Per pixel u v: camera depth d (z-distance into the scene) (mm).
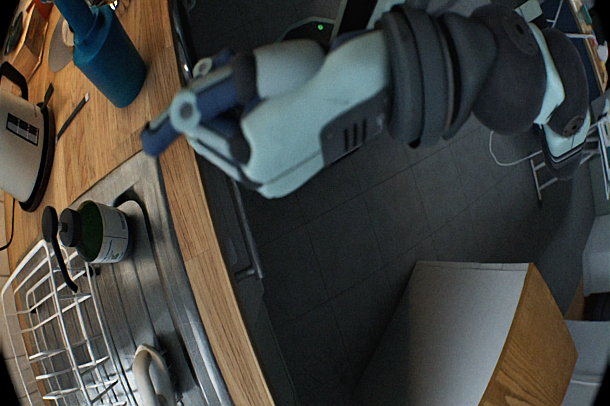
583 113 100
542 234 1473
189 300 340
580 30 707
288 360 1213
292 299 1246
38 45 310
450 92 117
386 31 121
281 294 1243
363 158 1351
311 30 1129
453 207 1385
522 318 535
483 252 1384
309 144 126
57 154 333
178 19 662
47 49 343
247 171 124
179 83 372
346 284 1279
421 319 1028
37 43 303
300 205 1294
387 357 1120
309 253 1276
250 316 582
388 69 123
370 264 1301
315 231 1289
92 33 225
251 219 1262
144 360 278
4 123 163
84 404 293
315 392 1209
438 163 1400
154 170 352
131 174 348
